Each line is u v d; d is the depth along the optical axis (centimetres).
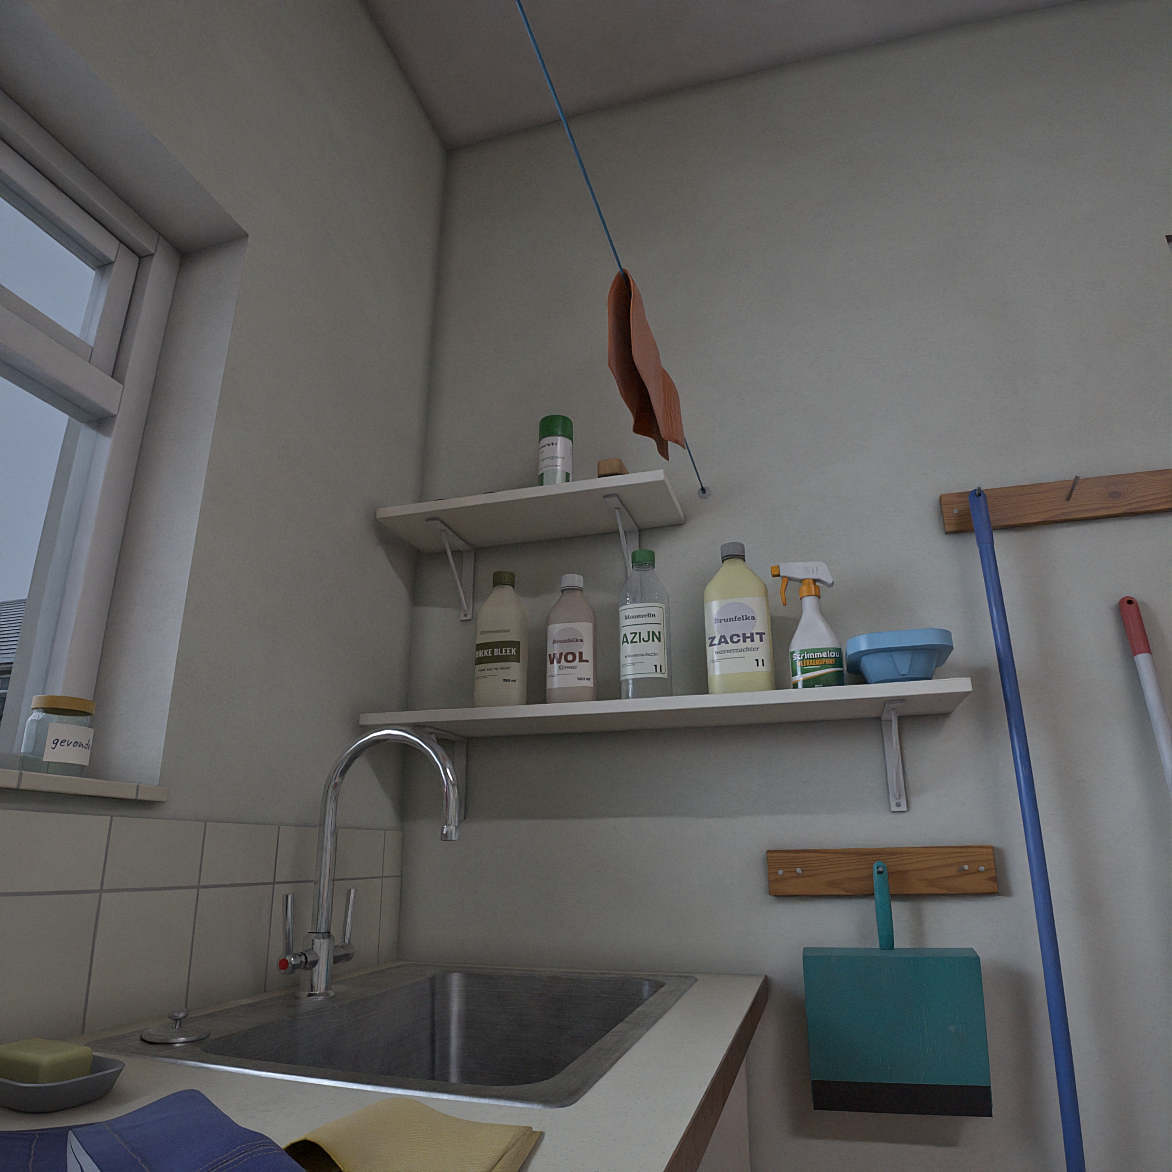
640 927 129.2
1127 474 126.2
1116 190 143.3
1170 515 124.0
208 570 105.4
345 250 146.9
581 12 164.3
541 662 148.7
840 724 129.8
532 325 173.5
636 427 102.4
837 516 140.5
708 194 170.6
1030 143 151.6
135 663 100.1
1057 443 132.9
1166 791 112.9
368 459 148.6
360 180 154.5
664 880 130.4
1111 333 135.7
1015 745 115.0
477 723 131.1
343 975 121.4
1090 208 143.8
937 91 161.7
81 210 107.2
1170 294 134.5
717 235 166.5
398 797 147.2
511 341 173.8
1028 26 160.2
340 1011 98.8
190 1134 46.3
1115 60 151.7
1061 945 111.0
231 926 101.3
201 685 102.1
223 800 103.7
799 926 122.3
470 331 178.1
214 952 97.8
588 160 183.9
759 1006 106.9
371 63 162.8
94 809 84.4
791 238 160.9
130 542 106.9
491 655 136.9
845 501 140.9
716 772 133.3
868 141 162.8
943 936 116.0
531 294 176.3
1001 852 117.1
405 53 173.0
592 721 129.4
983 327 143.1
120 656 101.2
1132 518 125.7
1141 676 115.9
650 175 177.0
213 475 107.9
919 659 112.7
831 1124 112.6
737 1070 80.6
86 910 81.0
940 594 131.3
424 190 183.5
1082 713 119.5
